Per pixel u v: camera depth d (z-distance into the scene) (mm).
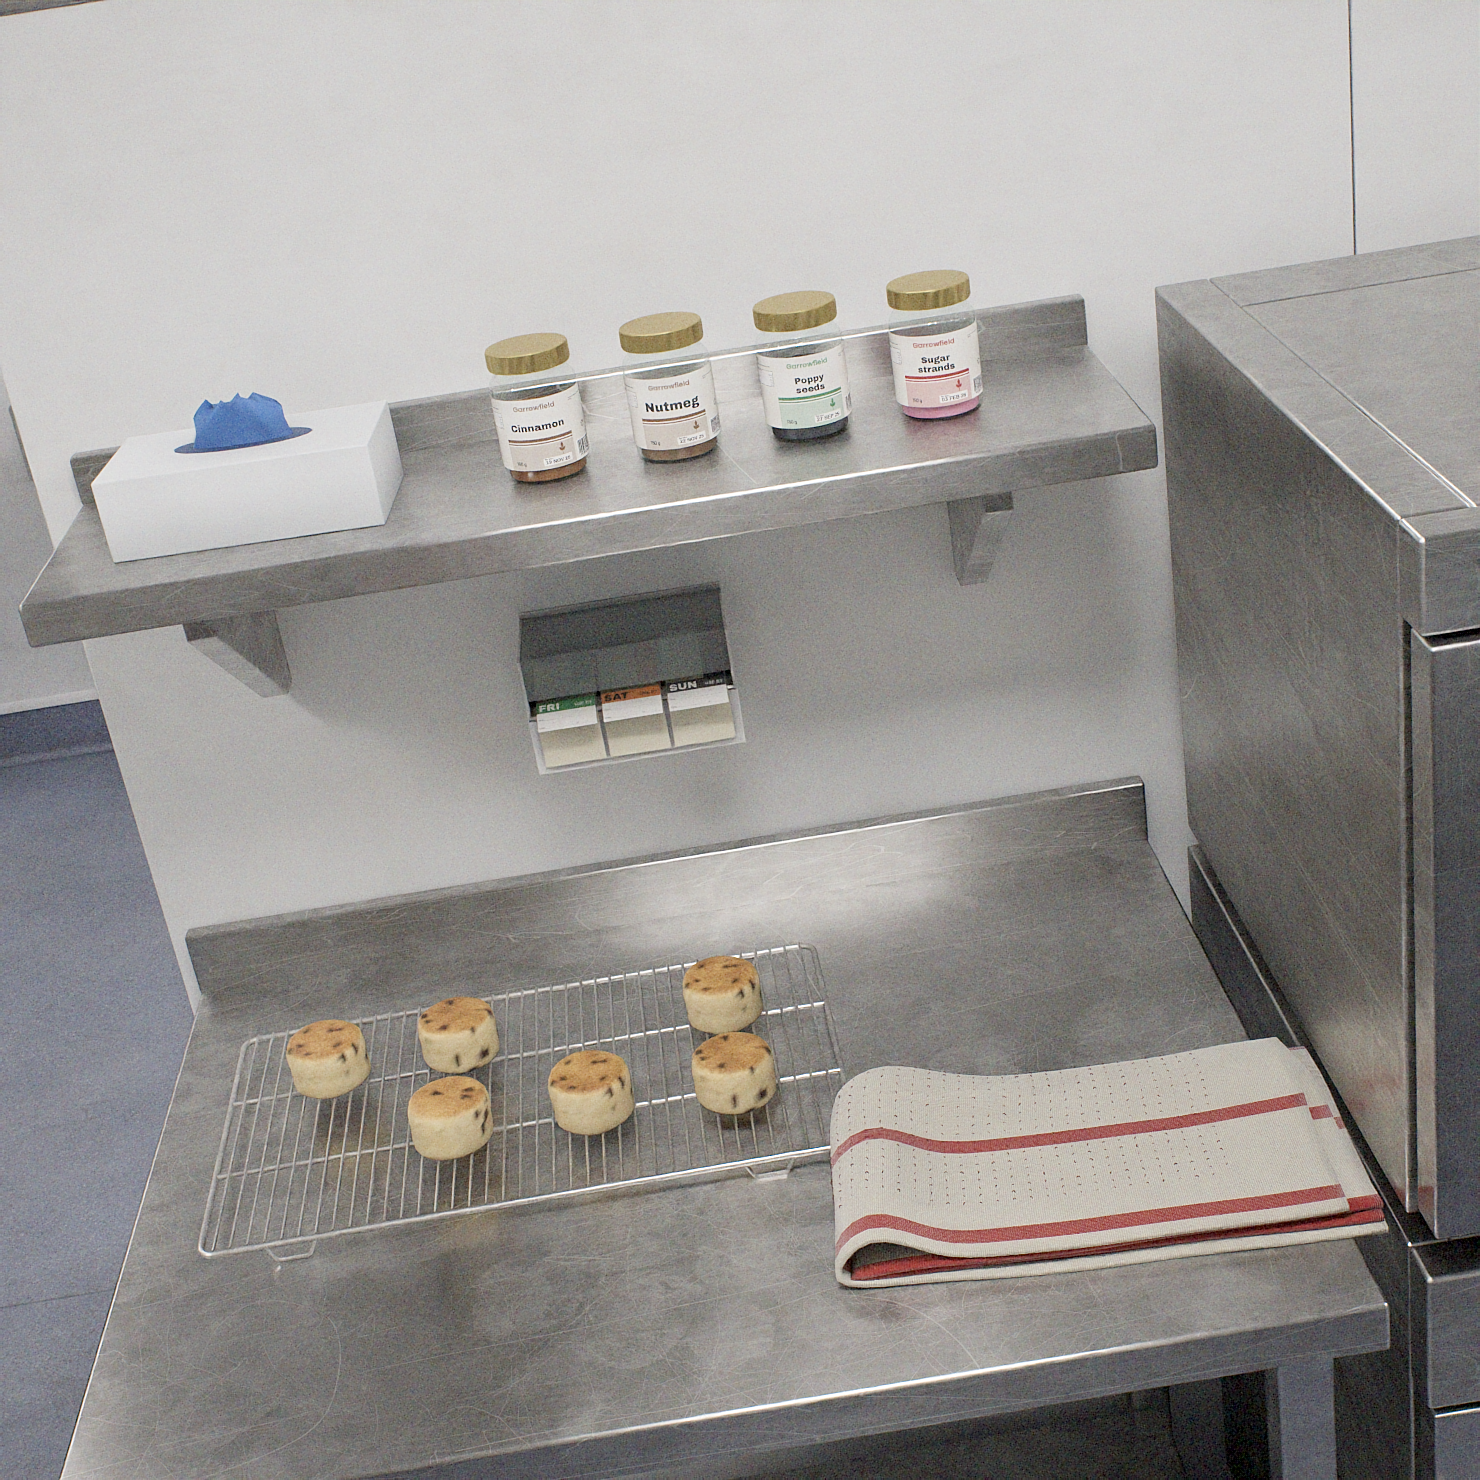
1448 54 1795
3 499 4700
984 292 1849
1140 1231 1517
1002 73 1773
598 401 1842
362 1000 1995
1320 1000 1631
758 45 1749
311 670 1945
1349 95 1803
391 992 2001
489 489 1724
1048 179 1813
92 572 1676
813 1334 1503
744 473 1671
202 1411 1520
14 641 4838
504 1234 1652
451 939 2045
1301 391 1502
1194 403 1724
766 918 2027
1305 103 1803
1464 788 1300
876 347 1841
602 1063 1730
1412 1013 1419
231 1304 1622
